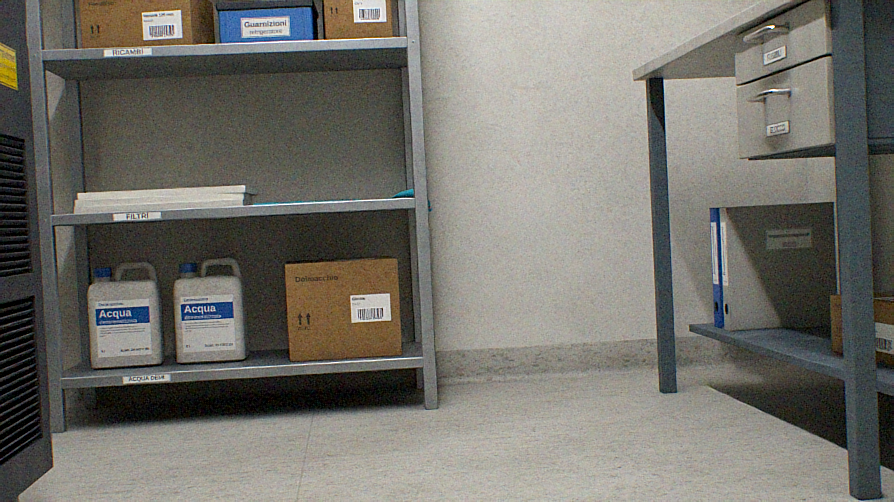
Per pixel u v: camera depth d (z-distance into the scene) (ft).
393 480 7.422
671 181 11.745
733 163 11.795
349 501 6.920
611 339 11.736
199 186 11.350
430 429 9.158
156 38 10.129
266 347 11.445
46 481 7.913
